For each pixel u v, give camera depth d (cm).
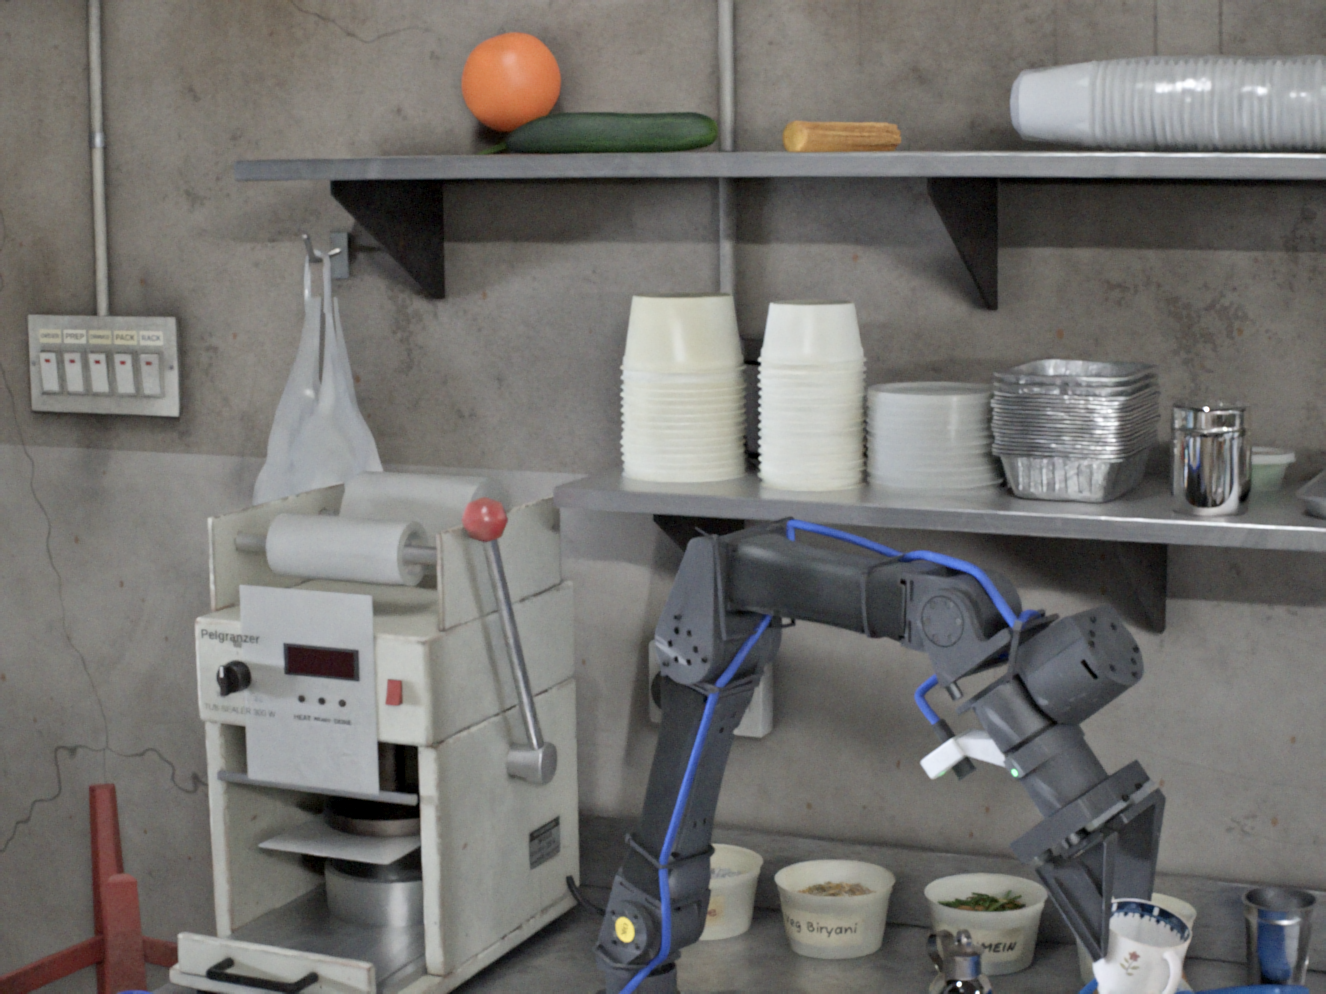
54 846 274.7
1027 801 224.1
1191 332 211.3
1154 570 209.6
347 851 212.2
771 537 181.6
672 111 229.0
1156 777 218.5
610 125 213.8
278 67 246.7
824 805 232.9
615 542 238.3
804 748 233.0
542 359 238.7
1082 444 195.0
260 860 221.1
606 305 234.9
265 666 209.6
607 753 242.1
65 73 258.2
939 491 204.3
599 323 235.5
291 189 248.1
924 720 227.3
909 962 219.1
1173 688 216.7
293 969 203.1
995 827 225.9
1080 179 213.5
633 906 190.6
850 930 219.3
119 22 254.3
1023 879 222.3
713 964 219.5
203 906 266.7
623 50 230.2
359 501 224.6
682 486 209.1
